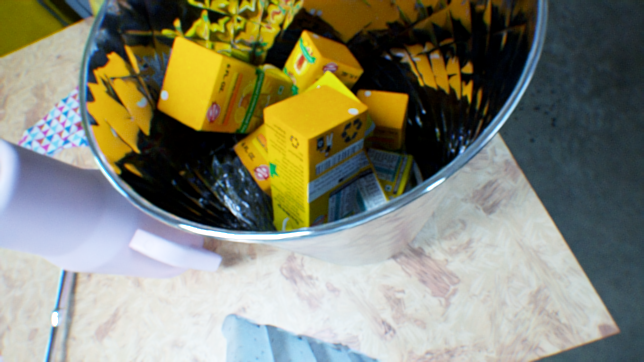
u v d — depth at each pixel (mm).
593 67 1186
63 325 458
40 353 451
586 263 990
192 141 278
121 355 428
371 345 373
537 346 342
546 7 144
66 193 265
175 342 419
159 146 234
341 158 221
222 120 249
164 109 242
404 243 334
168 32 251
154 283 452
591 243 1005
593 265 985
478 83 231
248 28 300
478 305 365
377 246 249
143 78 235
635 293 942
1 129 617
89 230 289
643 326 913
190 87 231
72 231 276
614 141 1088
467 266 381
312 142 191
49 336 433
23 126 608
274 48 329
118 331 439
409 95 360
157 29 242
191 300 433
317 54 291
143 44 235
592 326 338
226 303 423
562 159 1103
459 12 234
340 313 391
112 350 432
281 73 310
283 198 244
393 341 370
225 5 275
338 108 210
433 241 397
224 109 245
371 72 365
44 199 248
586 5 1273
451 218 402
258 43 316
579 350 924
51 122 588
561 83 1190
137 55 231
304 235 132
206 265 381
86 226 285
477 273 376
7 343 467
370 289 393
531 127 1159
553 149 1119
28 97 632
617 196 1033
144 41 235
